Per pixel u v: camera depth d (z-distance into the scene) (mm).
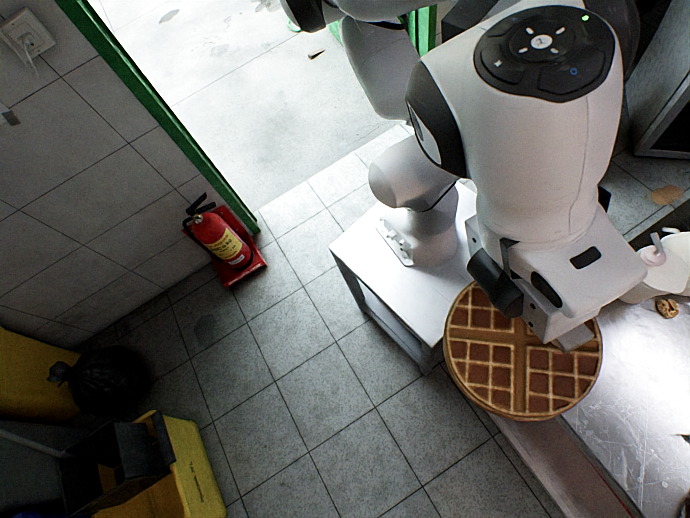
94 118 1001
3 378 1199
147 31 2876
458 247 904
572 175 204
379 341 1439
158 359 1591
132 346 1645
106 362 1394
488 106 193
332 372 1422
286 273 1653
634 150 1555
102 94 967
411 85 283
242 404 1435
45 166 1026
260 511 1259
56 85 894
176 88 2448
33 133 947
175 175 1286
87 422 1527
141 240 1429
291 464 1306
